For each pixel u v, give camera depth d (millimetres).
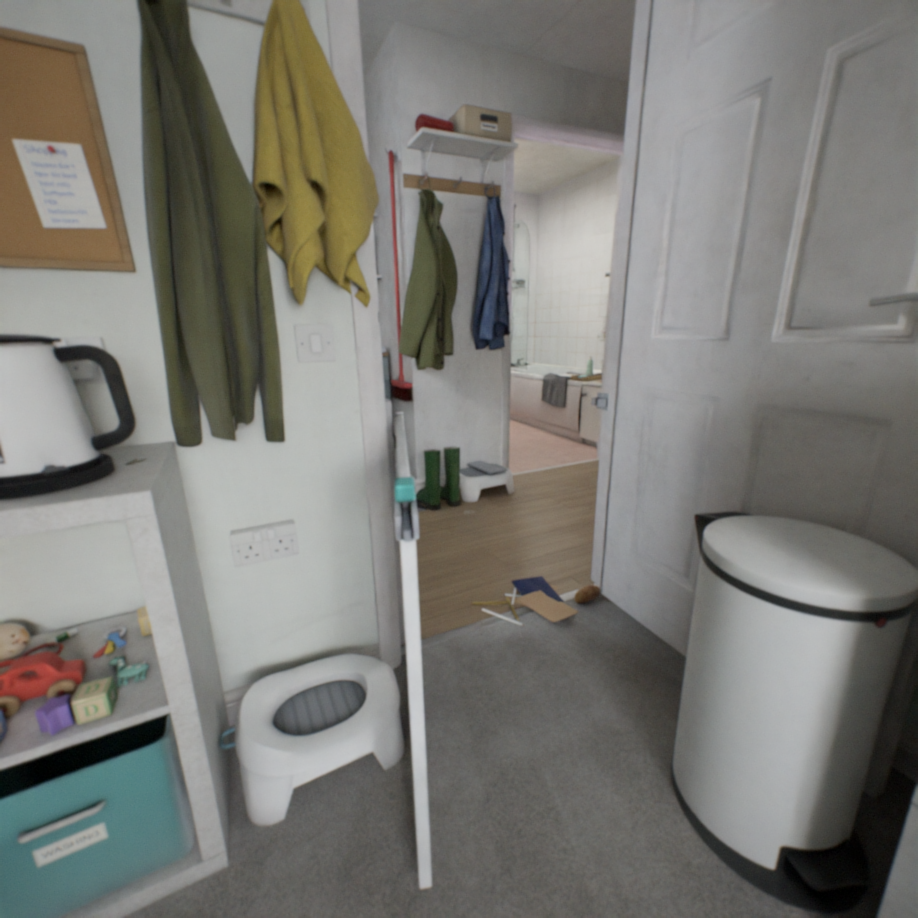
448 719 1214
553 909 828
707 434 1249
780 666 770
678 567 1394
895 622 718
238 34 890
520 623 1575
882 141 852
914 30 803
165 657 757
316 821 978
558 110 2606
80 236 853
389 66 2290
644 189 1328
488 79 2402
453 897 847
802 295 995
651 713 1223
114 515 675
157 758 814
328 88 914
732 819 889
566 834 943
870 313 895
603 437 1673
